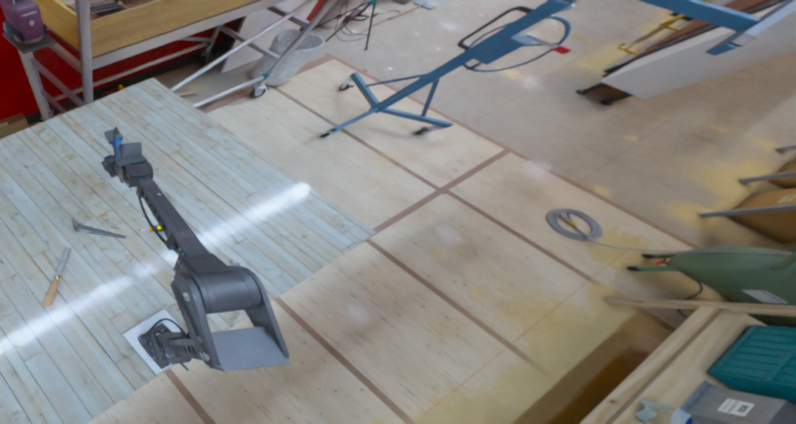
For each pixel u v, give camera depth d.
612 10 2.648
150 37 1.091
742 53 1.645
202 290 0.263
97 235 0.832
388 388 1.344
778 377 1.003
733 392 1.043
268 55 1.861
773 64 2.281
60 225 0.849
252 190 0.890
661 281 1.539
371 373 1.373
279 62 1.829
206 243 0.814
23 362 0.686
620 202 1.758
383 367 1.383
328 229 0.826
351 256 1.636
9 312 0.739
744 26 0.953
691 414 1.042
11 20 0.737
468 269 1.589
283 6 1.980
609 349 1.398
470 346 1.416
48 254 0.809
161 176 0.921
